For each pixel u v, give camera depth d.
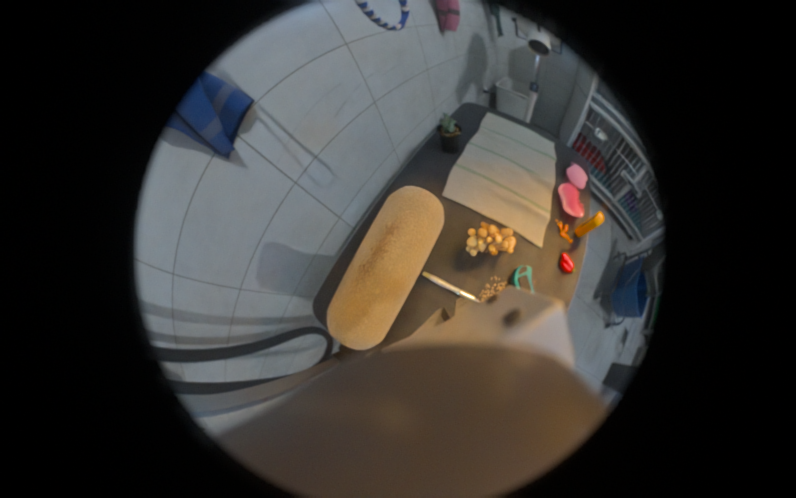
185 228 0.128
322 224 0.462
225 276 0.249
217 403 0.051
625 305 0.311
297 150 0.278
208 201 0.161
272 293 0.405
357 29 0.130
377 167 0.520
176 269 0.119
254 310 0.360
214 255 0.210
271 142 0.219
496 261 0.349
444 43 0.291
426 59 0.324
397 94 0.375
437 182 0.434
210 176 0.144
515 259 0.337
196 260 0.168
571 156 0.338
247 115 0.142
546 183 0.338
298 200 0.354
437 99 0.521
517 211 0.356
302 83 0.179
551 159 0.350
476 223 0.381
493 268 0.347
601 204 0.712
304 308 0.568
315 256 0.502
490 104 1.050
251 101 0.114
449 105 0.611
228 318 0.278
